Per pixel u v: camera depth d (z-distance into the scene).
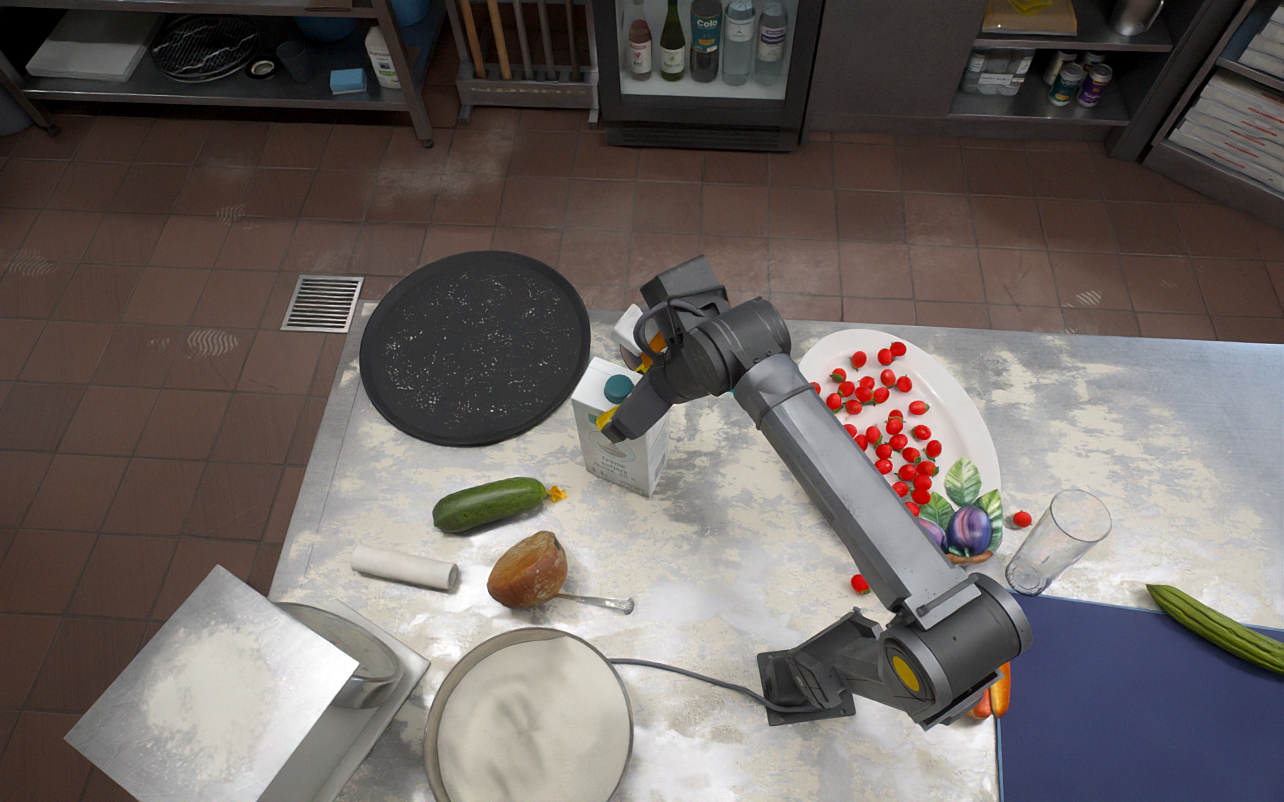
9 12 2.885
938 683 0.525
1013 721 0.910
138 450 2.121
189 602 0.779
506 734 0.869
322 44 2.634
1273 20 2.038
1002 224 2.444
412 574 0.980
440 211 2.508
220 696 0.736
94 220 2.519
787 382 0.628
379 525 1.044
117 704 0.734
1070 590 0.986
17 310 2.353
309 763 0.828
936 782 0.885
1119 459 1.070
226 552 1.978
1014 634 0.541
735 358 0.639
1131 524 1.025
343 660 0.750
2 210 2.546
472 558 1.020
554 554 0.934
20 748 1.769
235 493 2.056
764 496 1.054
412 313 1.206
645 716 0.924
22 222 2.520
